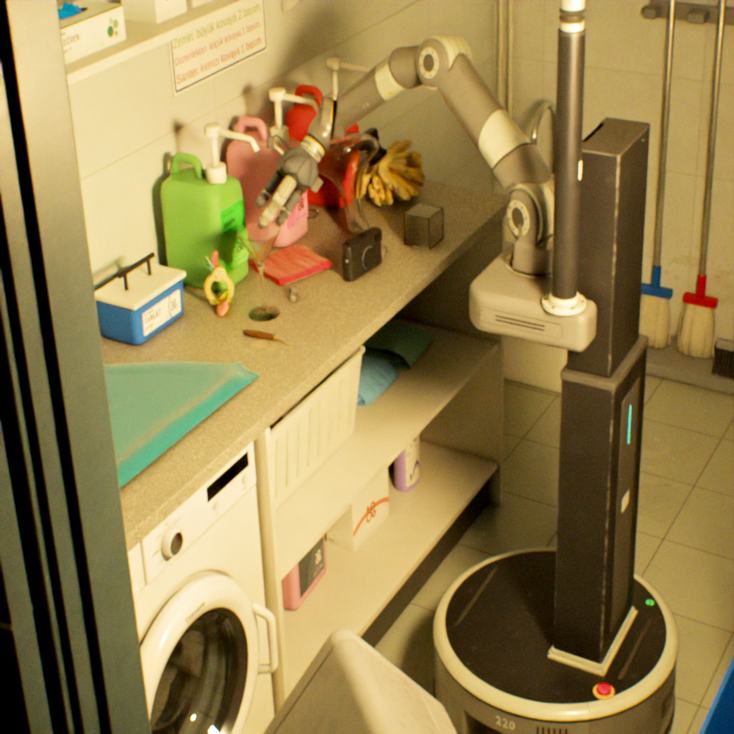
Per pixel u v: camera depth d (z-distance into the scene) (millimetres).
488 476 3960
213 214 3118
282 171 3152
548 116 4818
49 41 1450
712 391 4606
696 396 4581
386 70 2979
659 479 4156
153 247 3270
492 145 2774
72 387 1568
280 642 2989
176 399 2749
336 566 3597
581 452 2805
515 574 3320
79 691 1703
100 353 1636
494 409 3938
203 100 3344
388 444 3391
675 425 4425
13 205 1445
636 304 2804
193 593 2624
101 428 1648
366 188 3597
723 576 3728
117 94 3052
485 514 4034
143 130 3157
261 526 2880
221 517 2728
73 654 1679
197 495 2627
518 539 3918
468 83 2821
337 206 3625
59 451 1585
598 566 2894
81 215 1560
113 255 3141
